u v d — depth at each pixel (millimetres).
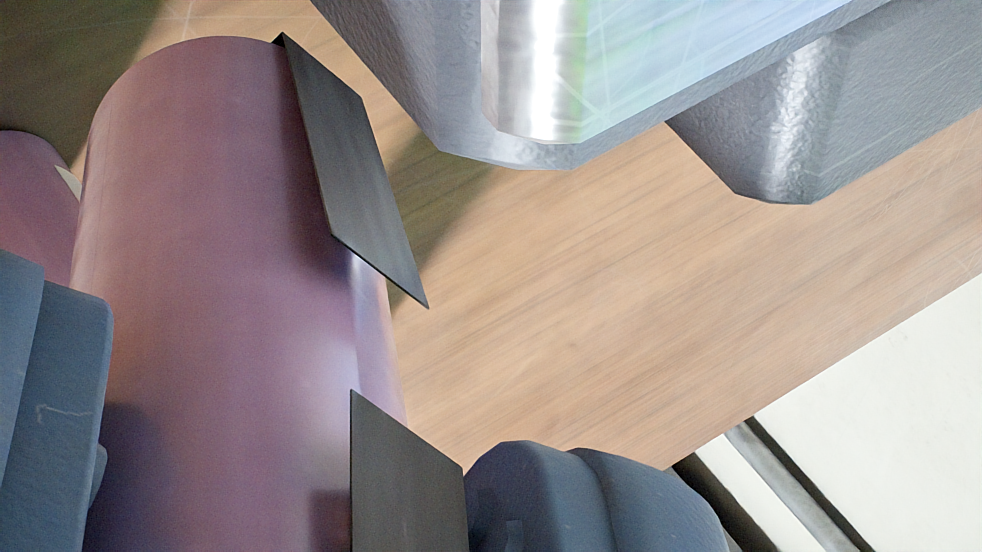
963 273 367
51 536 58
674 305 290
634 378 302
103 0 163
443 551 70
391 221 93
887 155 186
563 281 260
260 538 67
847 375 1040
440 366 256
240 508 68
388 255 88
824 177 180
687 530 76
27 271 68
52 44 163
